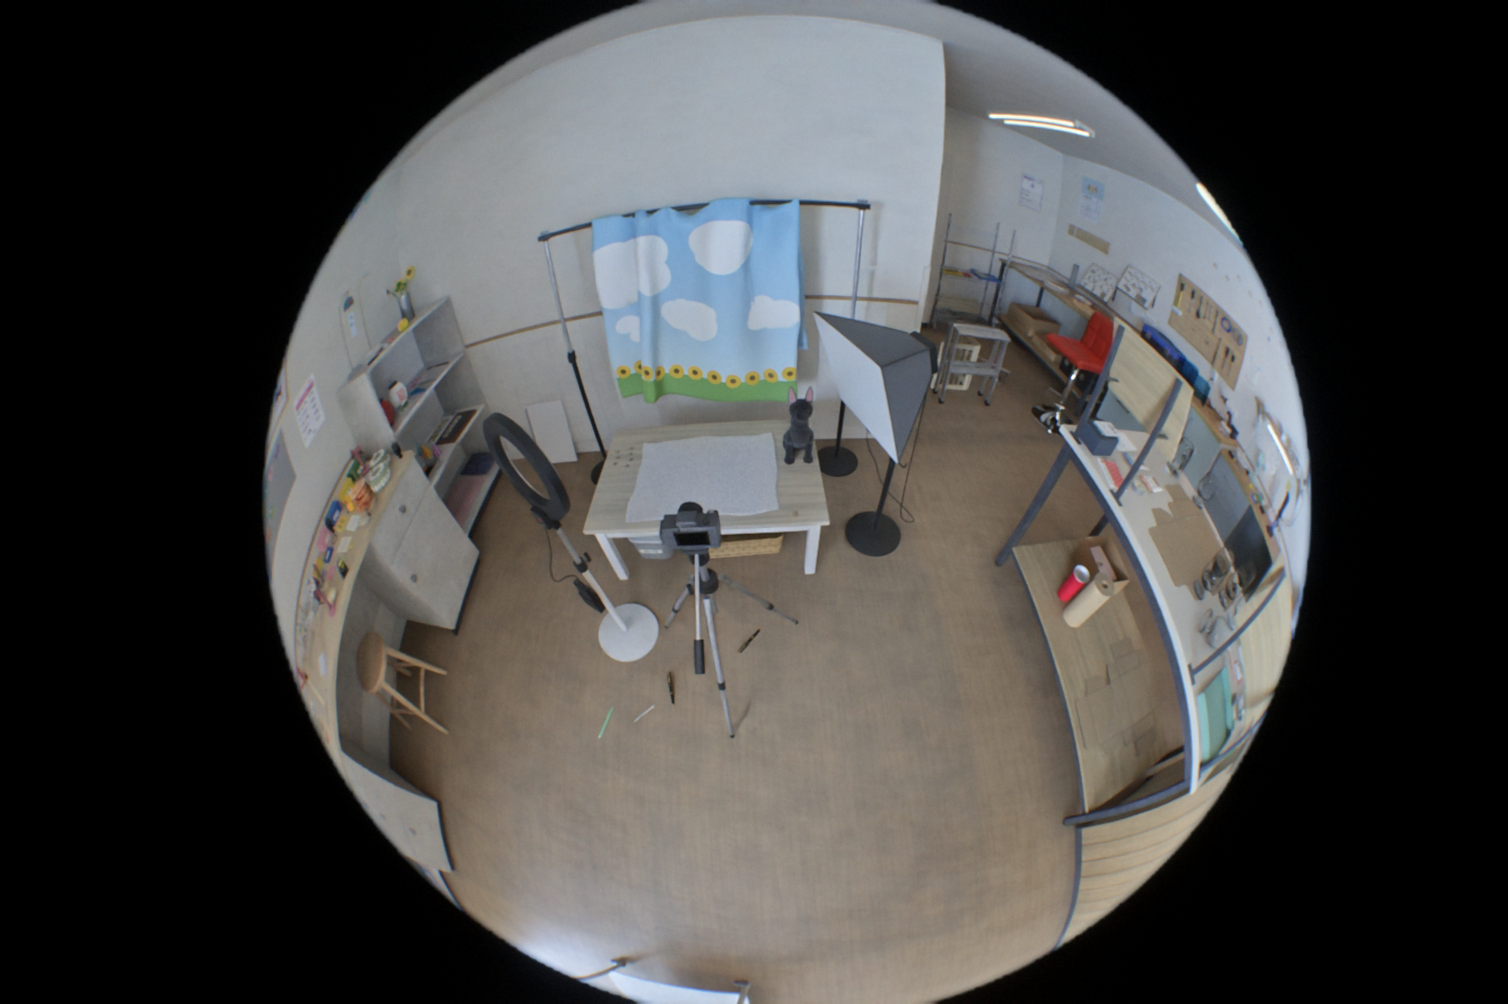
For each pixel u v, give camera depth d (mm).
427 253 1084
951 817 1013
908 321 1799
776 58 778
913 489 2070
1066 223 2667
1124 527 900
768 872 904
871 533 1834
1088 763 931
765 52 744
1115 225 1974
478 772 978
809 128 1083
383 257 838
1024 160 2329
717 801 1086
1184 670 563
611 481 1548
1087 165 1856
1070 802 941
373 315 961
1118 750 927
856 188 1304
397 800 456
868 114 1019
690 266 1312
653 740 1223
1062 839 824
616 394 1985
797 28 611
